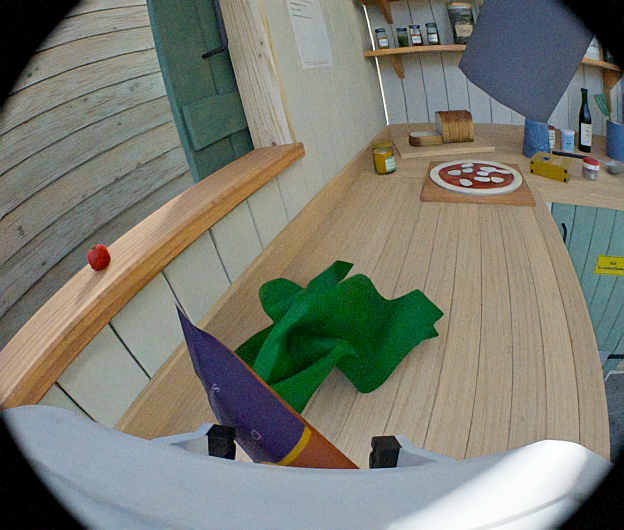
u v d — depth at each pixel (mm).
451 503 56
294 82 610
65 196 785
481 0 814
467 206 673
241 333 479
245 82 570
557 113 957
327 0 717
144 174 1097
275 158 531
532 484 56
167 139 1173
